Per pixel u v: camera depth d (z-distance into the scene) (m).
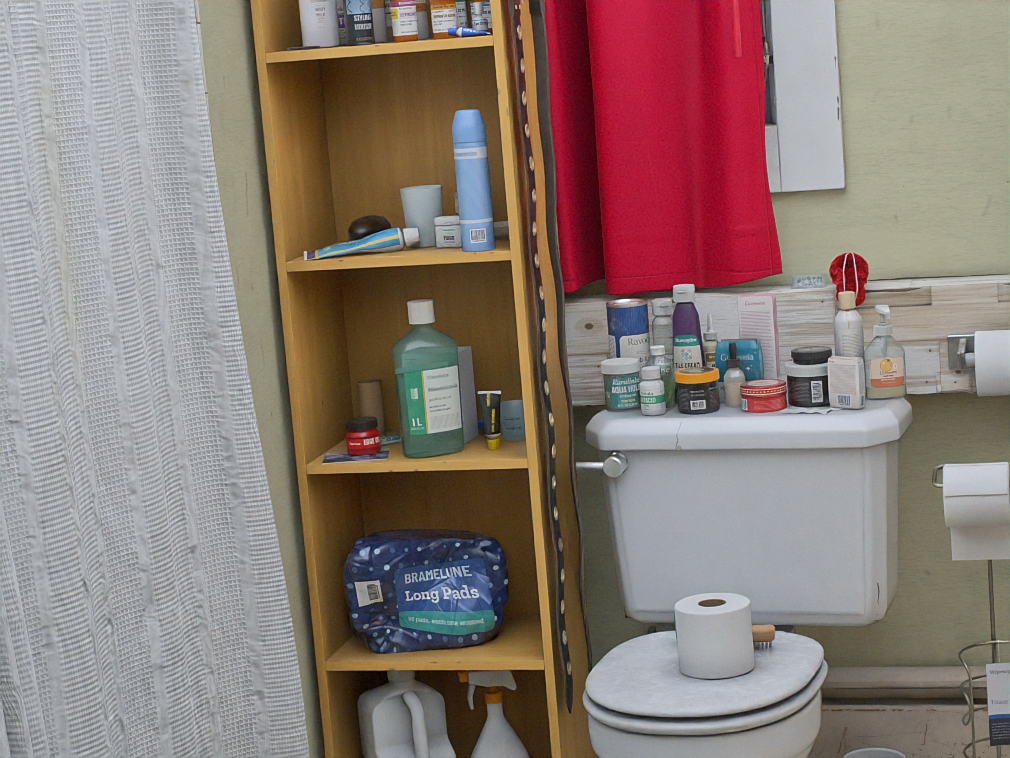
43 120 3.094
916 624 3.996
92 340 3.185
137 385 3.257
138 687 3.264
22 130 2.950
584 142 3.921
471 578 3.831
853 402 3.614
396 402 3.988
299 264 3.697
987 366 3.655
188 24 3.404
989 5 3.772
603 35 3.810
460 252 3.635
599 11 3.806
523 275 3.616
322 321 3.869
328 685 3.828
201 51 3.479
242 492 3.518
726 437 3.626
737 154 3.817
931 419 3.923
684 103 3.857
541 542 3.681
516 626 3.934
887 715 3.970
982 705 3.934
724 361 3.751
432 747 3.873
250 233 3.651
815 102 3.852
